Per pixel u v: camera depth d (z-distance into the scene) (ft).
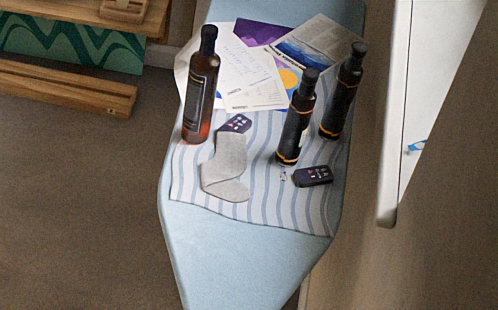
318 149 6.383
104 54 11.084
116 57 11.070
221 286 5.684
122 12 9.602
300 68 6.869
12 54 11.362
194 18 10.308
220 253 5.837
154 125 10.653
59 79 10.859
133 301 9.181
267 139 6.435
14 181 10.117
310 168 6.209
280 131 6.483
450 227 3.820
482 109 3.710
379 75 7.105
